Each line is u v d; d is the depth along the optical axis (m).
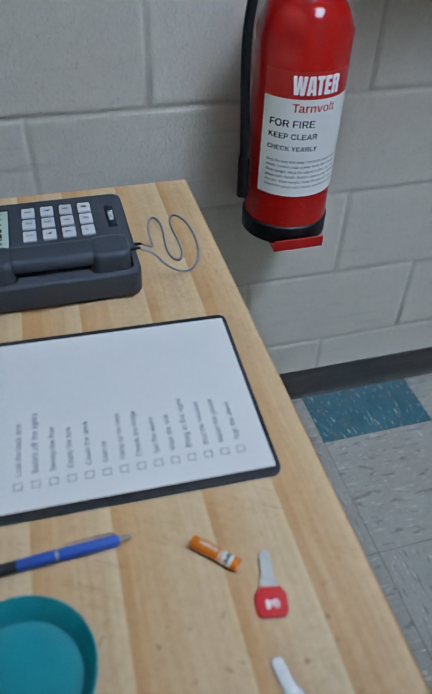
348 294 1.446
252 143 1.002
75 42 0.931
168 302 0.736
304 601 0.473
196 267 0.790
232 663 0.438
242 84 0.926
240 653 0.443
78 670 0.430
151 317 0.715
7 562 0.481
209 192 1.165
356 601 0.474
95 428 0.586
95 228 0.783
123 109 1.021
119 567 0.489
